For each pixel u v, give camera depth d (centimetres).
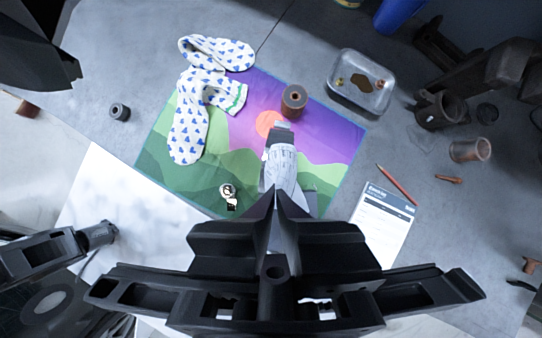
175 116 23.2
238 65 23.4
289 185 13.1
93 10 23.6
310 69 24.6
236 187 23.9
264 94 24.3
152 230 27.3
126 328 96.1
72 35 23.5
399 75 25.0
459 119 19.9
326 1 24.7
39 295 55.1
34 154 109.1
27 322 51.3
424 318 117.3
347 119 24.6
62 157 109.8
